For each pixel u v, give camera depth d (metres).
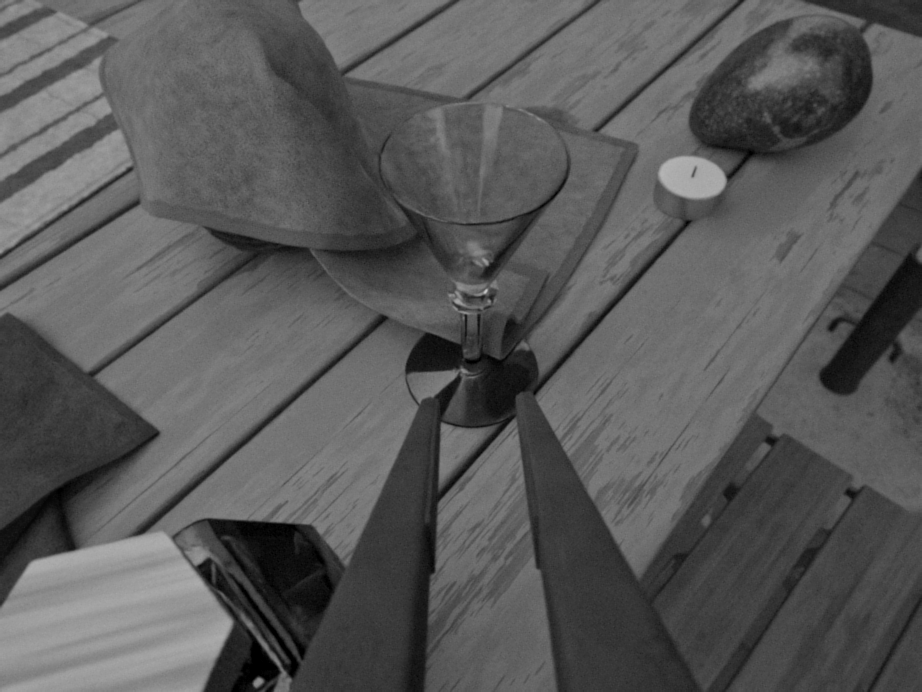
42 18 0.552
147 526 0.308
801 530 0.567
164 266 0.396
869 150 0.443
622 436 0.326
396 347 0.359
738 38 0.521
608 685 0.112
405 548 0.147
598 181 0.427
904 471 1.036
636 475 0.314
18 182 0.437
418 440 0.188
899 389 1.107
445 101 0.479
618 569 0.137
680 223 0.409
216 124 0.310
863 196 0.418
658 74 0.502
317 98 0.327
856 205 0.414
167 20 0.312
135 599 0.156
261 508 0.308
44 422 0.323
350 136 0.350
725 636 0.520
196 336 0.366
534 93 0.487
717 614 0.530
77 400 0.337
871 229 0.402
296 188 0.323
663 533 0.298
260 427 0.337
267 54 0.304
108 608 0.155
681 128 0.460
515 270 0.383
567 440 0.325
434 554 0.163
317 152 0.318
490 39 0.528
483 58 0.514
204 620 0.153
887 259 1.380
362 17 0.550
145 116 0.322
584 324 0.366
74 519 0.307
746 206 0.415
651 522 0.301
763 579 0.545
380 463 0.320
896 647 0.516
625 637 0.121
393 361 0.354
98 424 0.328
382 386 0.345
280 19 0.319
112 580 0.159
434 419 0.199
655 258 0.401
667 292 0.377
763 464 0.602
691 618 0.528
